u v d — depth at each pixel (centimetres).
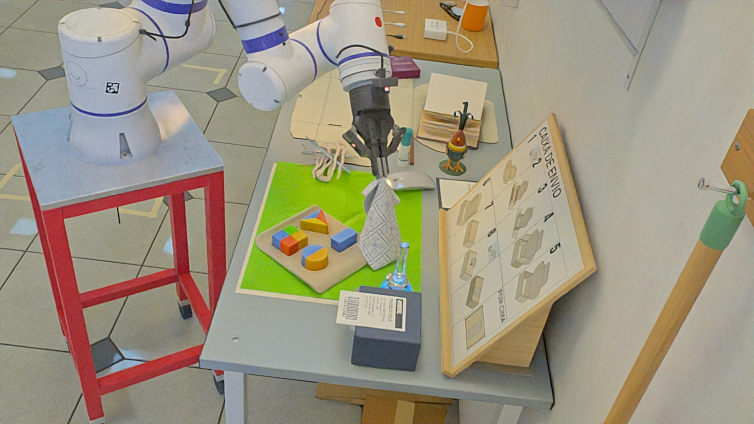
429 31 223.5
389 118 136.2
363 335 116.7
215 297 183.1
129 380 185.6
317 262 134.2
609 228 105.1
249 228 145.8
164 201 274.6
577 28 135.9
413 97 194.8
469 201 147.8
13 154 287.3
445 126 177.7
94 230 257.5
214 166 158.6
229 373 125.8
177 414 201.9
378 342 117.1
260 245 140.6
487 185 144.7
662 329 71.1
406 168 168.5
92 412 185.5
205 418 201.8
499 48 221.8
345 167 166.1
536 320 117.1
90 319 225.3
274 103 131.2
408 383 119.4
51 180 148.8
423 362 123.2
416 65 204.0
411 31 228.6
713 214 62.8
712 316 72.3
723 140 74.6
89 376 177.2
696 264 65.7
